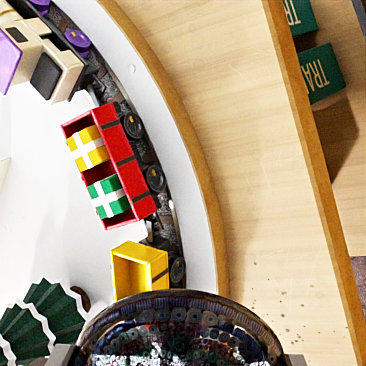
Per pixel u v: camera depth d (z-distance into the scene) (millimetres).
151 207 485
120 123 481
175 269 515
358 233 1045
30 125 584
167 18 477
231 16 444
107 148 467
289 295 494
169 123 486
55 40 491
